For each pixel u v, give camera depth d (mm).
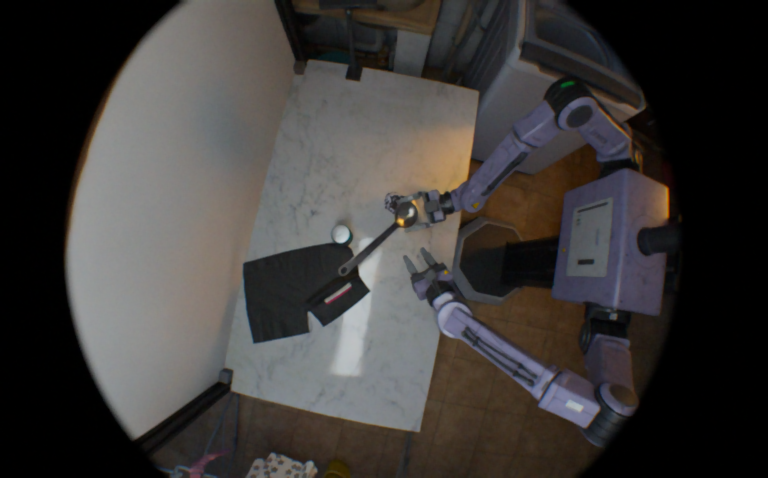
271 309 956
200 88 554
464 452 1631
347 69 1027
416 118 1022
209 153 648
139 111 413
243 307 958
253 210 959
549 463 1619
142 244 492
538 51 861
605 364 456
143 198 473
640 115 1587
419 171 1004
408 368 944
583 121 498
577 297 653
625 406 332
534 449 1630
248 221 938
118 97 357
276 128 998
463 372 1677
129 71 359
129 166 424
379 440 1637
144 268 507
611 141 561
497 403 1660
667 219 546
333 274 967
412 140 1015
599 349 507
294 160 1005
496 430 1644
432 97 1031
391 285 968
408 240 982
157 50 403
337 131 1016
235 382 934
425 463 1624
